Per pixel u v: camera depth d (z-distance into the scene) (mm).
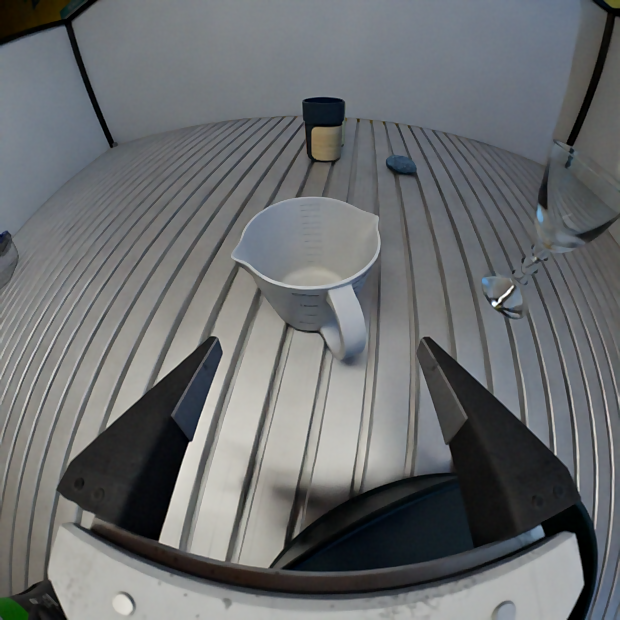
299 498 162
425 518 134
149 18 362
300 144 508
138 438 62
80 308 265
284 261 253
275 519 143
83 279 298
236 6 371
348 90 579
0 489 105
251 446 177
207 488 156
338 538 92
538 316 228
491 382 195
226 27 430
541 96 374
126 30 379
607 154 292
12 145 349
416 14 331
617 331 198
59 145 541
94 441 57
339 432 182
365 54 472
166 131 757
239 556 125
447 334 238
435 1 280
